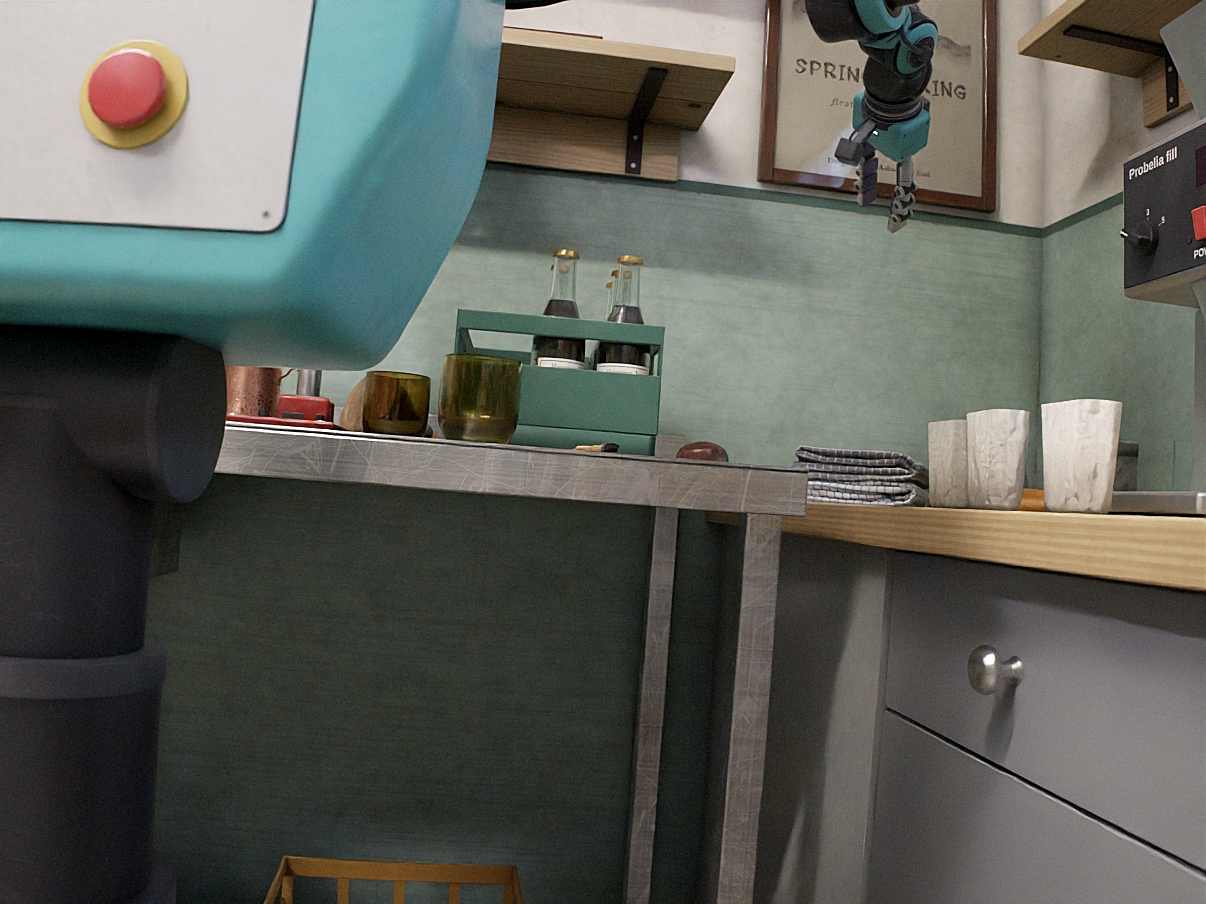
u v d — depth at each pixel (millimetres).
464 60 441
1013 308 1609
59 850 427
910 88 1056
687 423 1522
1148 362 1320
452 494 1467
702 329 1535
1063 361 1537
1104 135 1456
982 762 700
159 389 447
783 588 1193
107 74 380
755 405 1538
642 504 896
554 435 1074
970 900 689
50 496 442
